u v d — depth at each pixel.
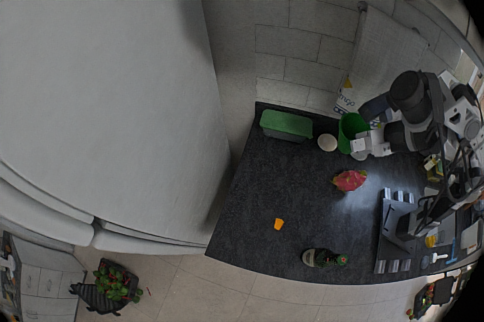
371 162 0.551
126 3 0.186
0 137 0.069
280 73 0.545
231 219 0.526
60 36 0.115
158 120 0.367
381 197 0.462
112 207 0.275
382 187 0.484
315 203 0.513
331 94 0.524
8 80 0.066
